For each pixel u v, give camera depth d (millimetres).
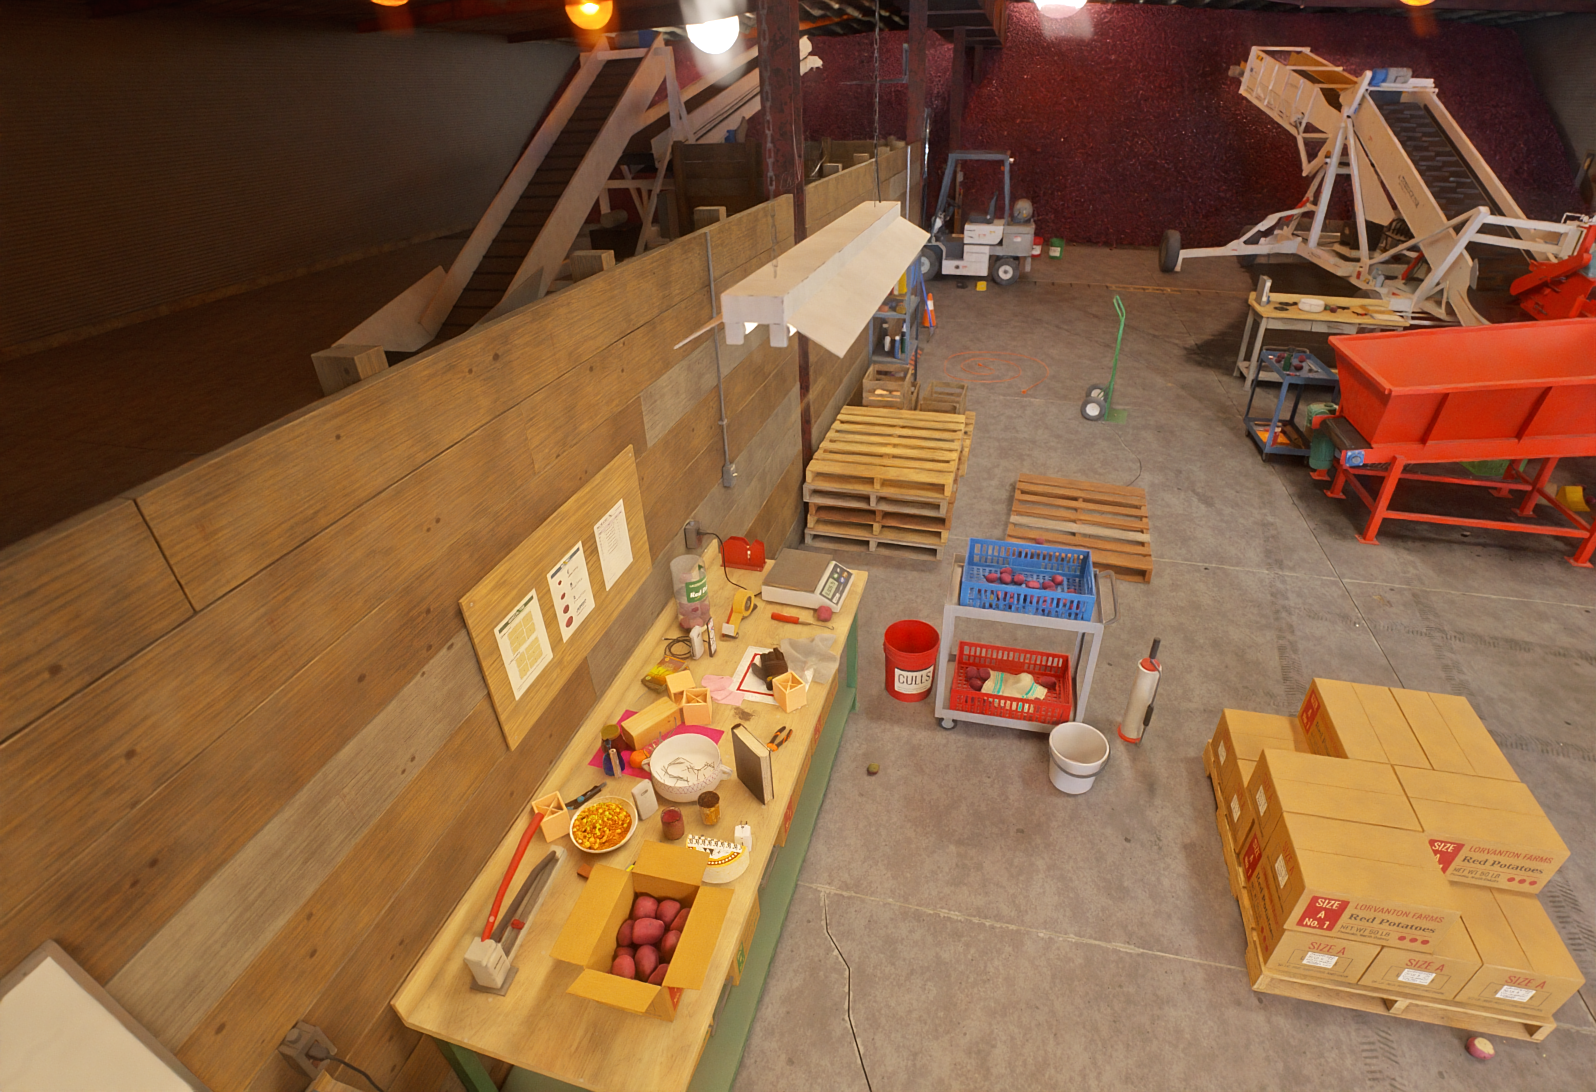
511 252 9564
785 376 4773
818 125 21075
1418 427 4971
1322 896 2410
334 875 1644
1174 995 2700
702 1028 1869
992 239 12441
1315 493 6083
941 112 18942
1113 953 2858
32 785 1051
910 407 6924
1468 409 4767
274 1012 1507
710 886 2231
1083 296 11995
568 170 10314
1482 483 5677
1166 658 4368
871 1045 2597
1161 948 2861
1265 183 16098
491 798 2213
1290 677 4181
